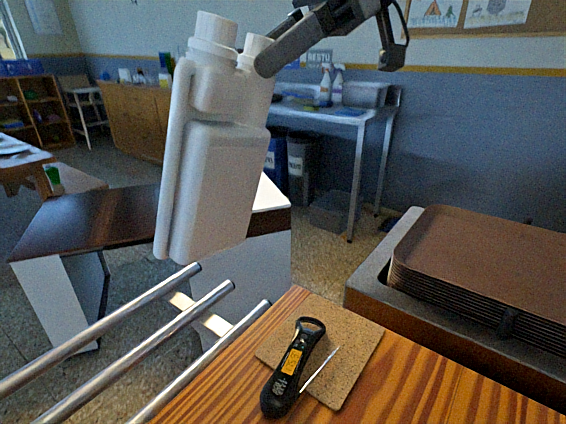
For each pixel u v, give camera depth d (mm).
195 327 745
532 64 1816
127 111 3712
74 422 1279
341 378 448
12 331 1681
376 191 2613
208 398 429
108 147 4561
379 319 636
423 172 2405
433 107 2194
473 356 543
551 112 1847
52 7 4222
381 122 2446
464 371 461
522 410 414
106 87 3779
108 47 4207
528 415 409
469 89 2033
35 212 2841
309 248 2317
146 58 3831
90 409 1323
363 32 2274
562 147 1879
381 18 279
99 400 1354
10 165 1716
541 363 495
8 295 1918
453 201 2359
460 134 2161
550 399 493
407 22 2080
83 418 1292
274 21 2650
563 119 1829
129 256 2250
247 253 1254
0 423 1281
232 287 757
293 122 2928
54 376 1453
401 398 427
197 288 1248
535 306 550
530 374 496
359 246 2335
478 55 1941
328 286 1958
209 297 713
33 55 4218
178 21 3289
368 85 2263
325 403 418
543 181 1994
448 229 772
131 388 1397
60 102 4306
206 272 1228
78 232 1361
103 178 3535
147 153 3816
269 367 468
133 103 3572
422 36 2056
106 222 1434
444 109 2159
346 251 2281
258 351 488
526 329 530
